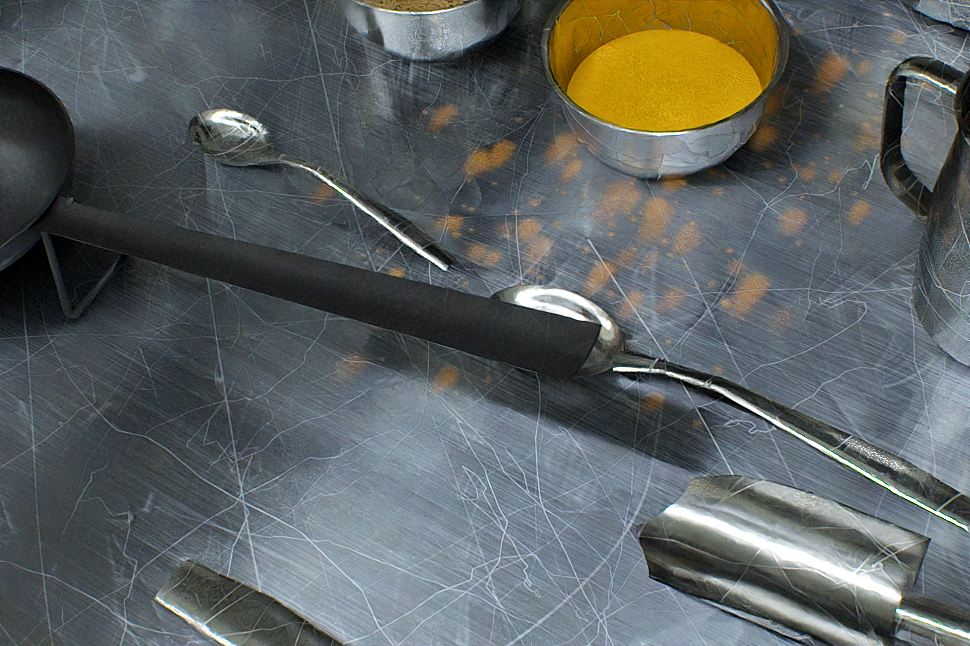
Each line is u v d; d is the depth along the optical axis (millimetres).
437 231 685
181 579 597
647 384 633
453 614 583
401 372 645
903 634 548
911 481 592
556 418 627
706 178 690
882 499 596
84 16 777
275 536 607
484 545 598
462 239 681
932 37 727
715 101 693
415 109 726
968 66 715
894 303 646
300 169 711
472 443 624
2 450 638
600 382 635
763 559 580
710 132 656
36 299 680
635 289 660
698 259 666
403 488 615
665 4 718
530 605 583
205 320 667
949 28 729
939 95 707
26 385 655
